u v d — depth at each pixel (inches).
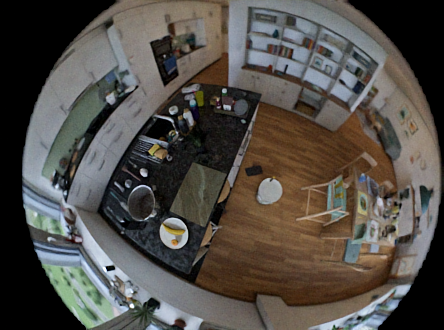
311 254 57.24
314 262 55.14
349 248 41.01
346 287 43.33
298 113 95.85
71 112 27.70
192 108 39.22
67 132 30.29
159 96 87.19
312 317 28.17
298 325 19.78
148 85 69.70
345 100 67.87
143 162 37.29
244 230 63.38
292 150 82.20
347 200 68.65
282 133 87.51
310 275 52.07
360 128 102.45
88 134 45.28
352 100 60.22
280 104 93.66
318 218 65.22
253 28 47.91
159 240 28.86
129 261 40.06
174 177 35.66
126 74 47.90
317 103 82.59
